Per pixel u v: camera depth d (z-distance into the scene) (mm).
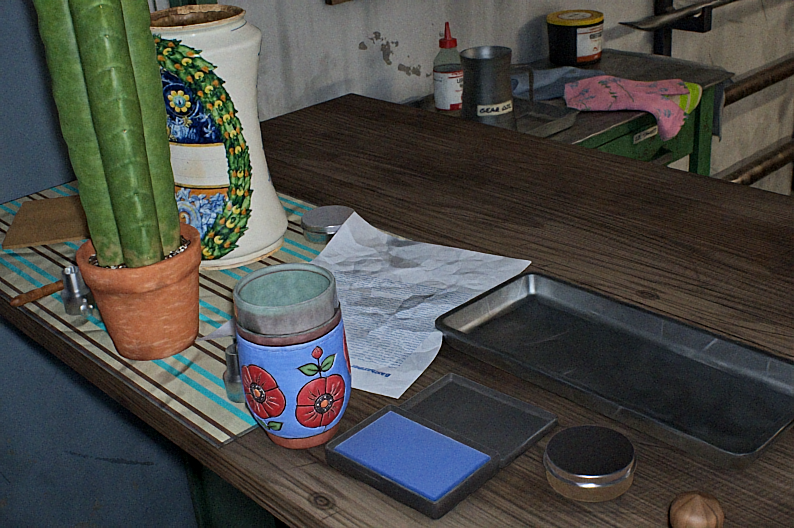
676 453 735
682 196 1168
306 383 733
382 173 1311
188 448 826
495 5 2157
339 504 712
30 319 1014
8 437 1645
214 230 1042
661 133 1915
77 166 851
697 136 2104
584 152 1326
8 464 1658
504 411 796
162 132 868
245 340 732
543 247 1071
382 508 705
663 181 1215
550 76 2075
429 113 1532
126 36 811
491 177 1269
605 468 690
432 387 829
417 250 1083
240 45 982
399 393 834
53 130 1557
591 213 1143
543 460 716
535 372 810
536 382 823
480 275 1018
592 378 829
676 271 998
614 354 860
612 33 2467
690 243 1053
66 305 1003
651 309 932
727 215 1110
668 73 2107
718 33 2802
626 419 762
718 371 824
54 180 1581
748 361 812
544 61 2266
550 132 1791
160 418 848
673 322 858
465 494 704
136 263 874
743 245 1039
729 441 738
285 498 726
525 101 1912
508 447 753
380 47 1968
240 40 985
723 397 789
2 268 1125
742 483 698
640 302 946
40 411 1673
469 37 2130
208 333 952
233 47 976
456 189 1241
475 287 995
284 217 1102
